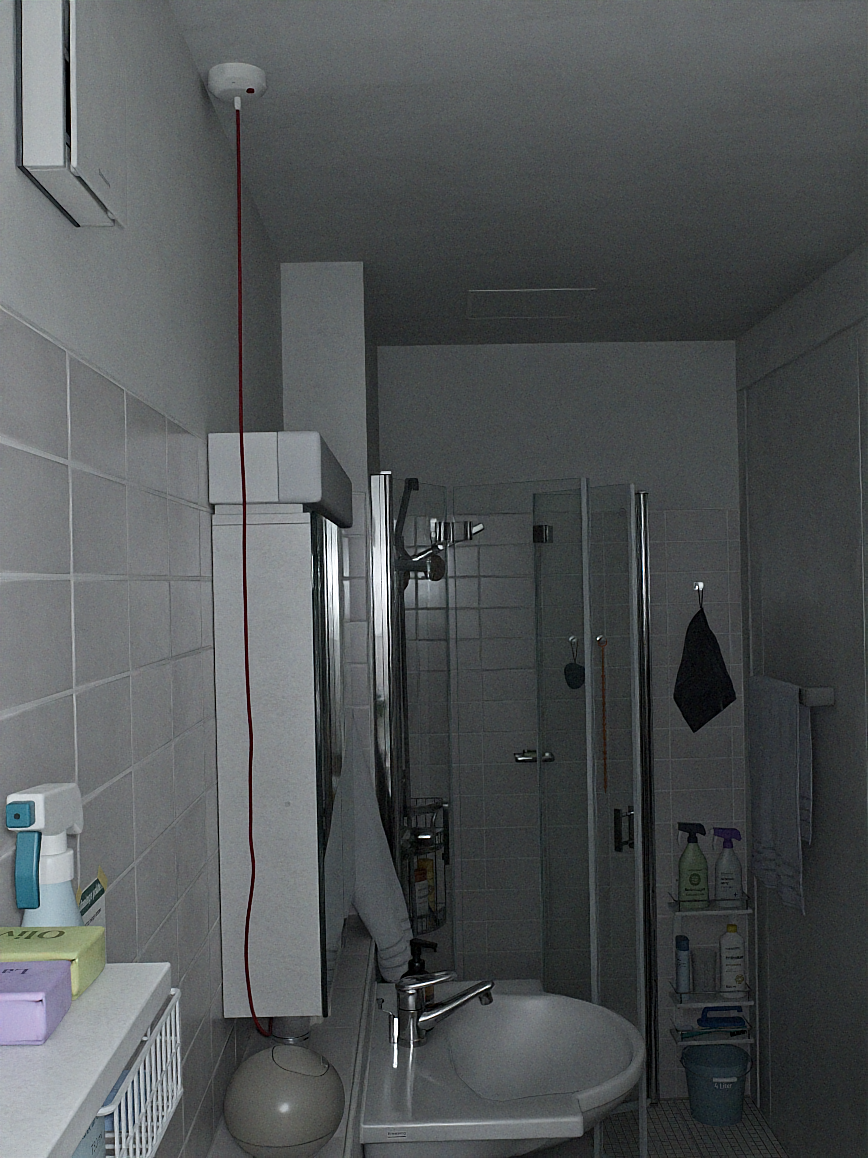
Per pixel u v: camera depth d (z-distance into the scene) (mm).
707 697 3698
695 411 3714
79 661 1027
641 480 3711
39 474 927
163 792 1350
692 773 3709
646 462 3711
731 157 2079
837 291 2759
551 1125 1795
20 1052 555
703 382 3715
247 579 1708
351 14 1523
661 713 3708
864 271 2590
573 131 1944
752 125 1930
